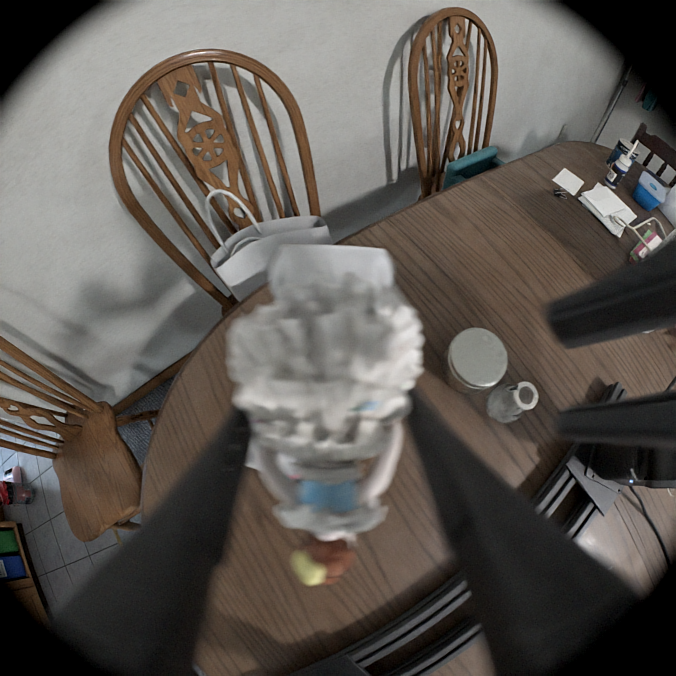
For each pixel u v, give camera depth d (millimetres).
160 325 1007
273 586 320
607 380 371
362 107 717
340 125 743
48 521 1016
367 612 293
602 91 1101
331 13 419
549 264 473
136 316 894
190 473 75
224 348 477
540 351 411
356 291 91
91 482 691
